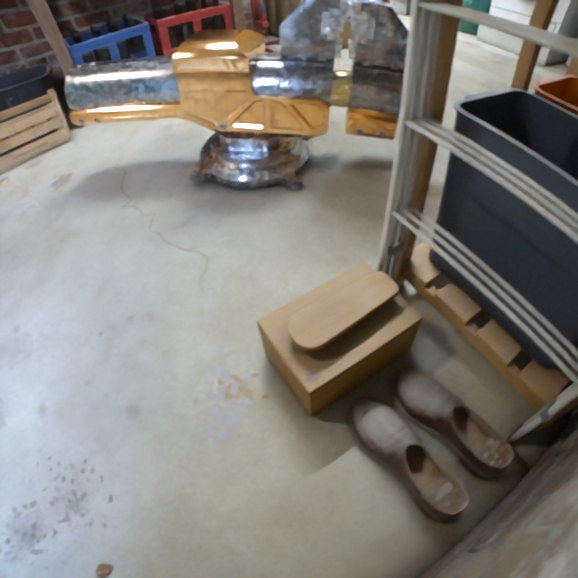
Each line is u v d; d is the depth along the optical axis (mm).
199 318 841
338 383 643
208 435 671
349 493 599
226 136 1082
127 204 1120
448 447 640
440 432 635
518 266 576
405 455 624
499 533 417
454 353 765
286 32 811
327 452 649
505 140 476
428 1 374
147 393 725
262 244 980
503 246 587
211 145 1160
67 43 1357
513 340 669
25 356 775
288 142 1150
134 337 811
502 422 660
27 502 563
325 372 615
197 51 839
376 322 672
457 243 601
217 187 1146
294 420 690
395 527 555
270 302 863
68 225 1077
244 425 685
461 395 704
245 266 934
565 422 641
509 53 2265
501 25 305
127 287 904
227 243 987
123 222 1065
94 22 1666
